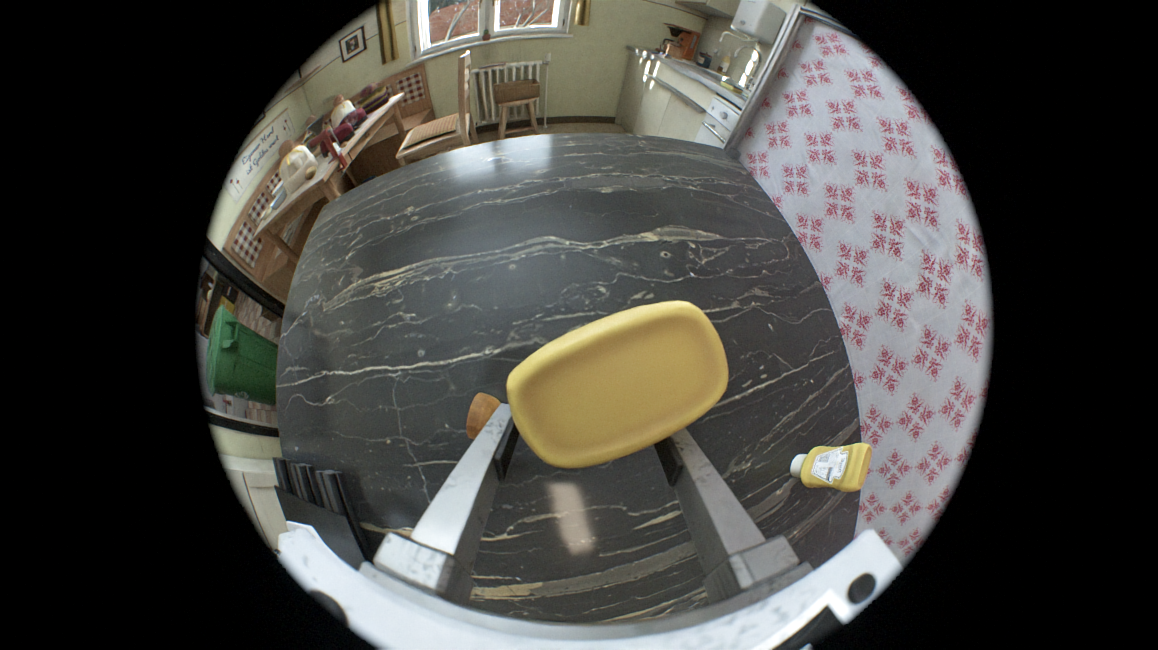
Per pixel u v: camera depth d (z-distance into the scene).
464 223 0.368
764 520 0.250
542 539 0.227
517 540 0.221
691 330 0.073
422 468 0.237
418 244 0.346
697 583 0.205
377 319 0.294
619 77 1.375
